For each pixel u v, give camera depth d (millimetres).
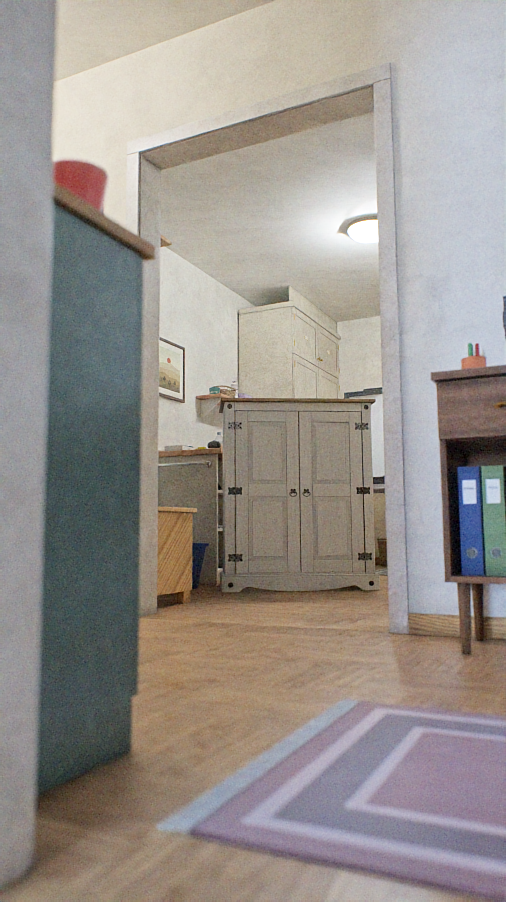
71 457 1026
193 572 4155
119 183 3102
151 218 3107
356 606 3173
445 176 2449
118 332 1149
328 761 1045
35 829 826
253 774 996
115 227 1141
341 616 2813
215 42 2951
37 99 801
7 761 704
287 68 2781
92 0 2833
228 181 4314
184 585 3340
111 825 836
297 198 4541
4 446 725
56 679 971
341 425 4121
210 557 4458
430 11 2539
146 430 2974
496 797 901
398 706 1365
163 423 5139
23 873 714
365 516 4063
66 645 993
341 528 4045
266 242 5235
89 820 850
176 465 4562
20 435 746
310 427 4101
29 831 731
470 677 1649
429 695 1475
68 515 1013
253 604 3285
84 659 1026
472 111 2431
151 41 3073
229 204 4619
